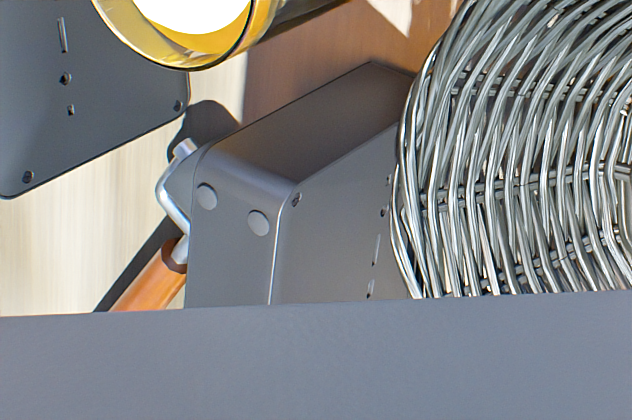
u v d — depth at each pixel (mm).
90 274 628
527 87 413
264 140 412
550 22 446
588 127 439
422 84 395
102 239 614
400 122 404
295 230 401
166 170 541
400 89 463
